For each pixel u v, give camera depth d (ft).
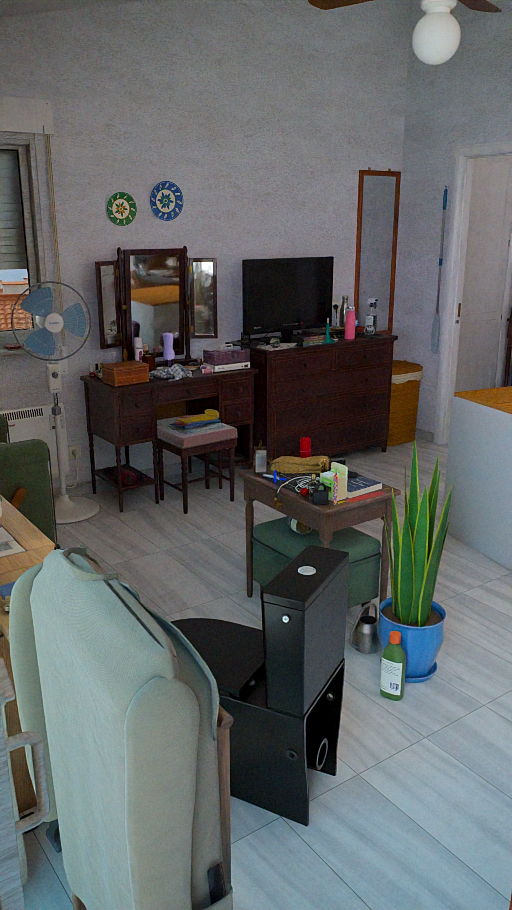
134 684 3.458
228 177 15.564
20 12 12.343
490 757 7.804
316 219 17.130
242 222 16.023
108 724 3.648
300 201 16.753
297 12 15.546
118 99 13.851
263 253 16.525
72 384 14.704
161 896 3.585
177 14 14.098
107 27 13.422
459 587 11.429
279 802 7.002
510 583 11.552
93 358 14.824
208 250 15.715
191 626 7.729
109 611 3.627
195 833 3.821
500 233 20.882
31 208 13.622
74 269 14.161
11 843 2.834
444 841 6.748
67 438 14.924
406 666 8.987
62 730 4.354
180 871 3.622
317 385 16.294
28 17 12.638
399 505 14.734
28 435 14.176
